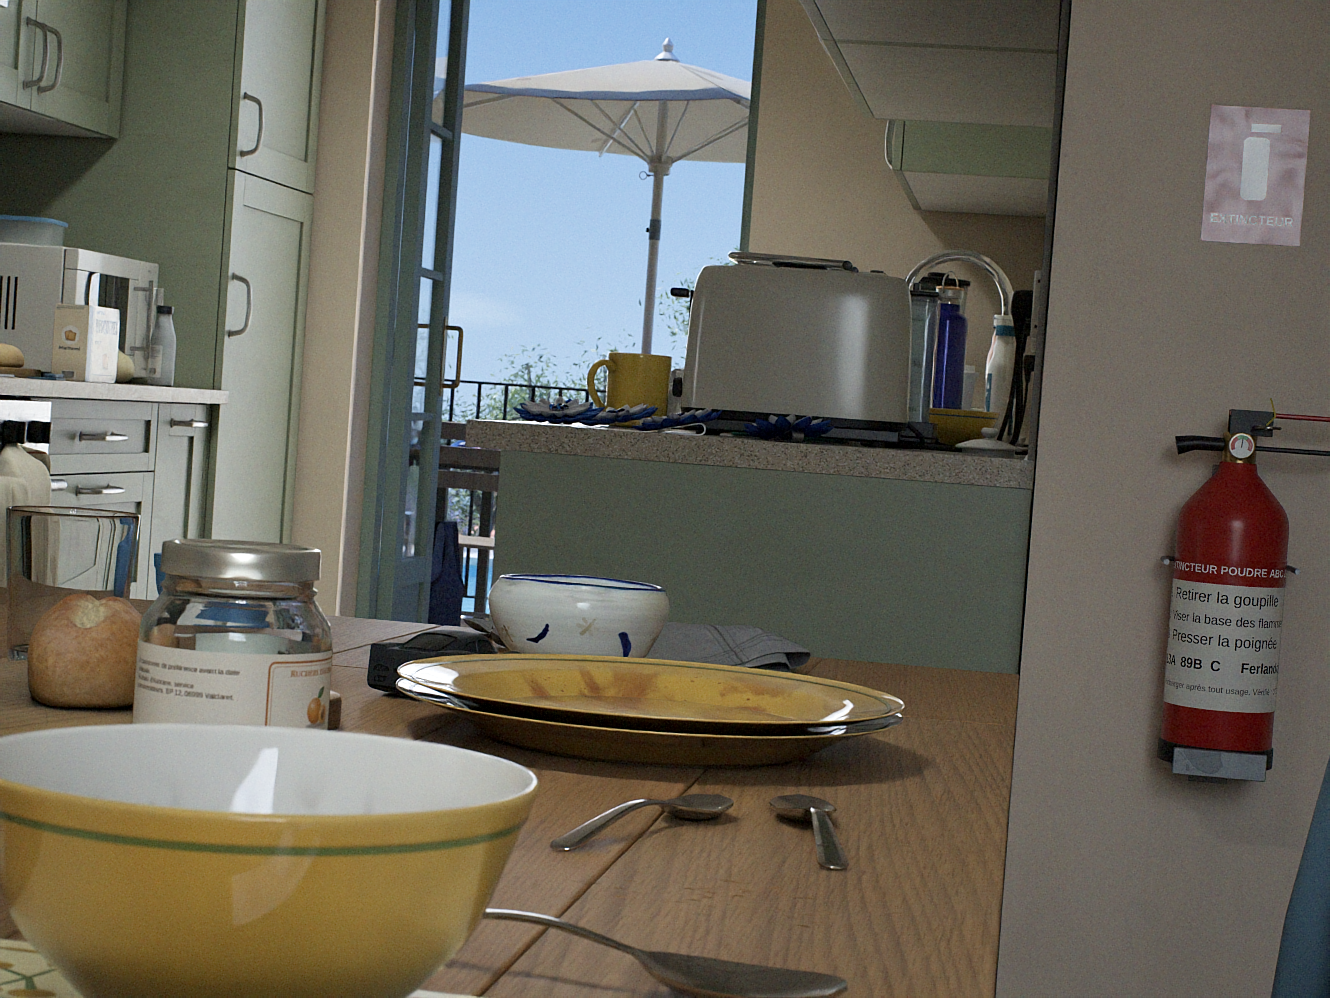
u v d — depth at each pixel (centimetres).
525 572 267.3
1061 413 255.3
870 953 81.1
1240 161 251.9
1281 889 253.2
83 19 520.6
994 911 89.8
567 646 155.8
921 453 260.6
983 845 104.0
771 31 584.0
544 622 155.4
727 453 263.6
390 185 616.8
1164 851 254.9
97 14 527.9
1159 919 255.1
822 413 283.8
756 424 271.0
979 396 578.8
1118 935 255.8
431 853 57.4
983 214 577.6
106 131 535.8
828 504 262.2
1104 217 254.1
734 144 944.2
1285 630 252.5
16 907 58.7
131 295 525.1
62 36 510.4
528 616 155.7
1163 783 254.7
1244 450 242.8
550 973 75.0
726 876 92.8
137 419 499.4
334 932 56.7
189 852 55.2
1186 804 254.4
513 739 121.0
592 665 138.5
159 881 55.6
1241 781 253.5
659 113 877.3
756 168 585.3
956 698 162.4
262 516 580.7
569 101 908.4
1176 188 253.0
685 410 287.5
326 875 56.0
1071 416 255.2
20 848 57.3
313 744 68.9
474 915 60.5
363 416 614.7
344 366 601.6
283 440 592.4
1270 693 242.6
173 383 543.7
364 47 598.8
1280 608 243.0
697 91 800.6
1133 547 254.6
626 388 309.8
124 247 544.6
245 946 56.2
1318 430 251.5
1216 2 251.9
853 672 176.3
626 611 155.7
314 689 95.9
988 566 259.8
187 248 542.4
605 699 134.2
